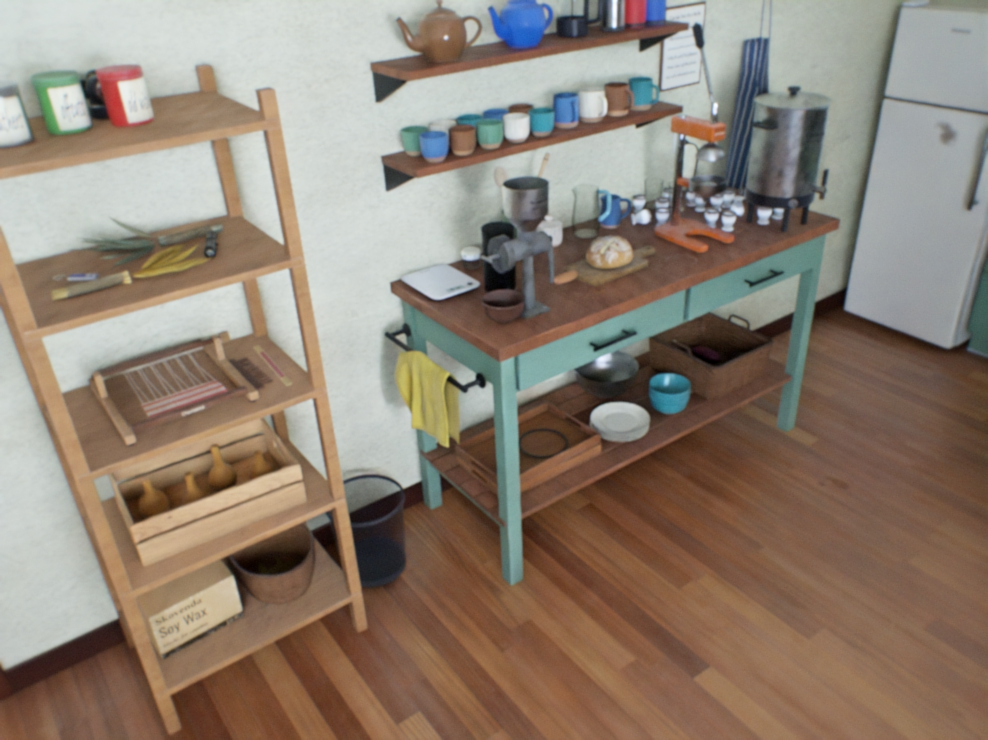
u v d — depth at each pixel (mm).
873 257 4032
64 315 1755
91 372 2240
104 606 2540
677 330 3427
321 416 2198
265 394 2148
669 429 3029
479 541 2942
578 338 2450
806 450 3323
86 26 1926
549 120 2563
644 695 2364
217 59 2118
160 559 2160
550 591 2722
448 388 2494
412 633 2594
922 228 3789
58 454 2222
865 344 4035
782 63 3389
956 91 3481
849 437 3386
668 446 3383
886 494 3072
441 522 3038
